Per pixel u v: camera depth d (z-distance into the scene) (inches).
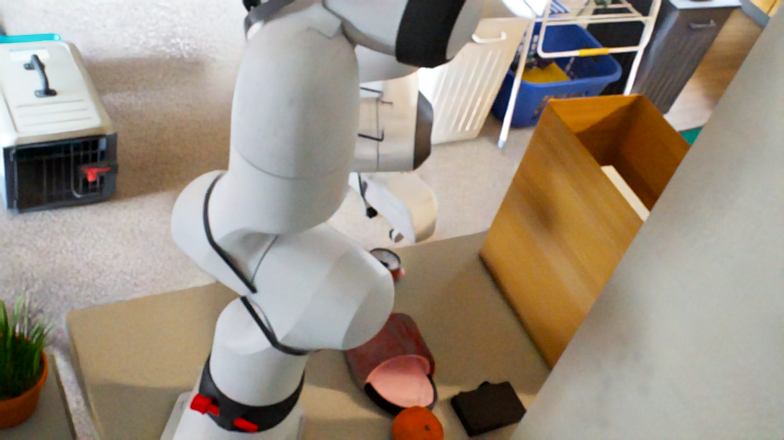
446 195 119.93
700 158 32.81
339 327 33.72
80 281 94.16
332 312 33.56
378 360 47.65
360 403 48.00
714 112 31.92
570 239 49.87
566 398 42.18
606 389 39.53
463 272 57.36
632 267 36.86
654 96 144.26
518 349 53.76
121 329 47.51
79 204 101.95
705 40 138.74
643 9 135.29
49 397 47.93
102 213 101.86
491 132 133.30
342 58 26.97
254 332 37.03
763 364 31.80
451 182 122.22
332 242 34.51
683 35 135.12
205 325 49.11
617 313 38.11
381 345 47.77
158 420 44.19
